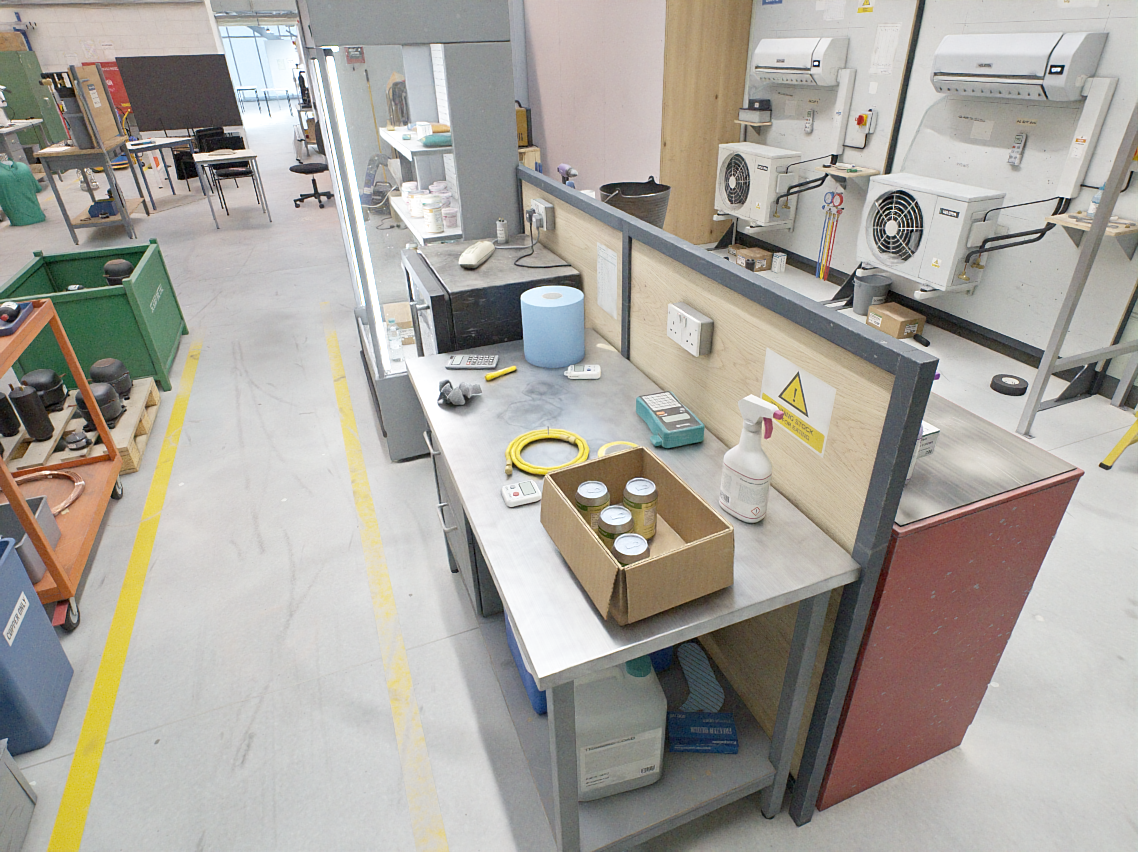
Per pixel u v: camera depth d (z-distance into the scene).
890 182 3.953
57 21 12.179
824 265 4.877
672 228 6.081
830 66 4.516
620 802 1.494
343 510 2.816
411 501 2.859
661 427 1.582
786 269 5.549
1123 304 3.263
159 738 1.902
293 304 5.104
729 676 1.846
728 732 1.603
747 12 5.416
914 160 4.201
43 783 1.793
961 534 1.297
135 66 8.875
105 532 2.728
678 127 5.652
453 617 2.275
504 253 2.477
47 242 7.002
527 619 1.127
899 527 1.225
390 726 1.916
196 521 2.776
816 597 1.264
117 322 3.599
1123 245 3.117
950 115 3.909
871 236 4.226
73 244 6.899
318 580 2.450
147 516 2.813
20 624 1.846
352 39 2.267
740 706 1.701
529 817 1.681
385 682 2.049
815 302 1.234
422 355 2.210
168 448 3.293
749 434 1.259
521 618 1.129
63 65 12.489
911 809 1.674
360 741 1.877
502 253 2.477
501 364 2.024
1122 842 1.594
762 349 1.384
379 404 2.960
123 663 2.138
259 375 4.006
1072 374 3.636
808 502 1.345
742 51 5.552
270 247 6.593
